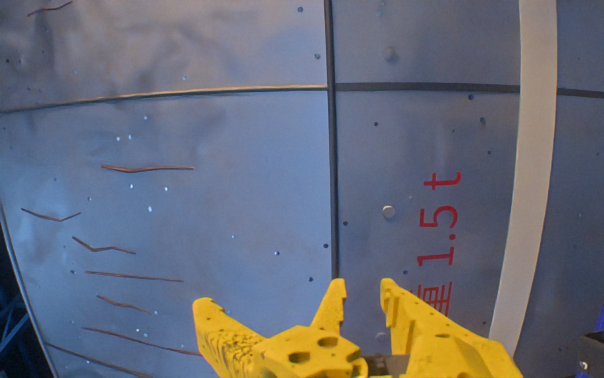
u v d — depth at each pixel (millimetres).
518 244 576
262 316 650
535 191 550
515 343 634
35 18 594
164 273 675
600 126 521
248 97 546
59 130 646
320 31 496
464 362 99
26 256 775
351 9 485
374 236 576
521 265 587
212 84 553
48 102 636
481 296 607
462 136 531
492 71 504
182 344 719
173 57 554
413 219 568
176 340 719
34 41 608
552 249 583
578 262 591
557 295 610
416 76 509
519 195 552
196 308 160
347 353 104
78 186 670
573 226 571
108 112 609
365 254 584
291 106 535
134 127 604
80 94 613
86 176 659
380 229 572
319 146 542
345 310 613
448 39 493
